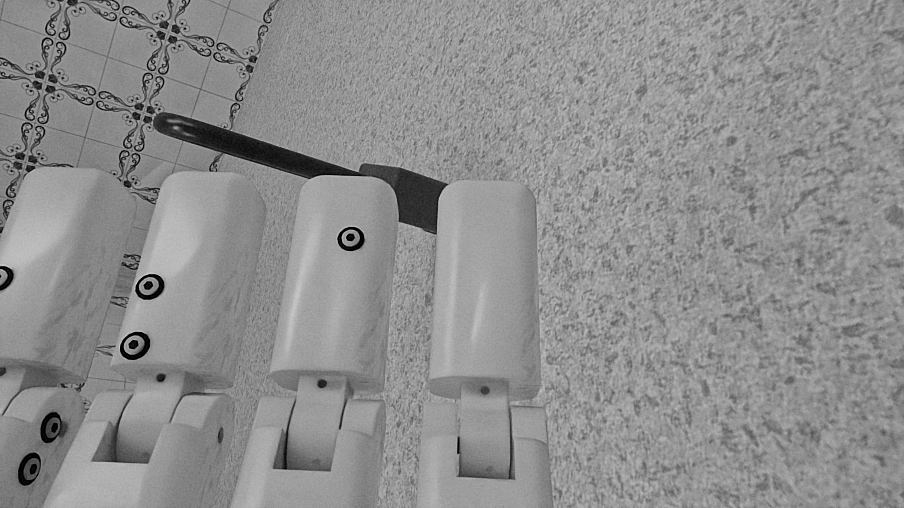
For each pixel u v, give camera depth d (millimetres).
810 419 141
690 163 185
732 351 160
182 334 79
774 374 150
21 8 669
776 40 171
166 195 88
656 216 191
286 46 668
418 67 367
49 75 708
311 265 83
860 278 139
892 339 131
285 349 79
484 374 77
